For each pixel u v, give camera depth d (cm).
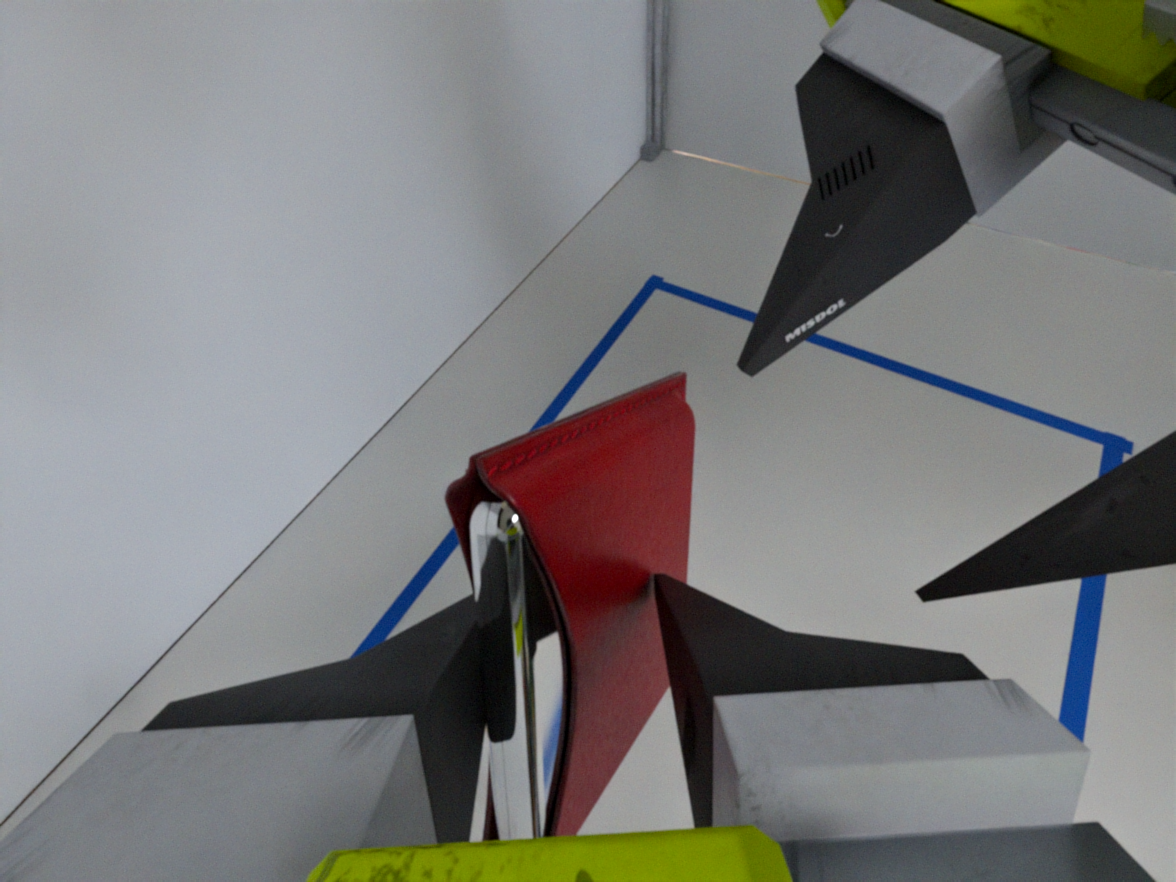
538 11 47.9
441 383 55.5
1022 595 39.7
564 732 10.6
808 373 52.3
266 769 6.0
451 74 42.9
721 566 42.7
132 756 6.3
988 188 11.9
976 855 5.6
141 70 27.2
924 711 6.2
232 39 29.9
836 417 49.3
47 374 29.1
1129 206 53.3
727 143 70.3
